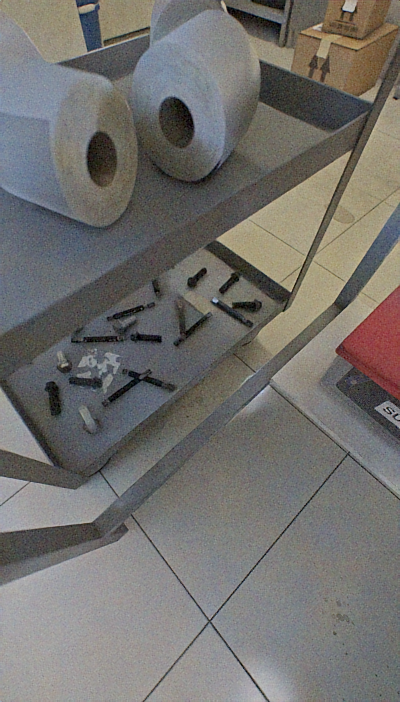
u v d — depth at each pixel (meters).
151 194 0.331
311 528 0.590
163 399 0.580
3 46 0.287
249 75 0.289
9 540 0.230
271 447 0.663
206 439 0.483
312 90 0.389
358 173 1.151
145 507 0.608
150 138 0.320
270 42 1.783
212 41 0.257
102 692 0.482
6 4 1.049
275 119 0.408
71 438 0.545
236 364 0.762
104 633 0.516
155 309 0.683
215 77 0.253
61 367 0.581
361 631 0.516
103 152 0.276
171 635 0.514
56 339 0.239
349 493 0.620
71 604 0.535
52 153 0.219
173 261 0.276
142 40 0.462
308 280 0.894
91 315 0.249
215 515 0.601
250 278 0.726
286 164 0.297
